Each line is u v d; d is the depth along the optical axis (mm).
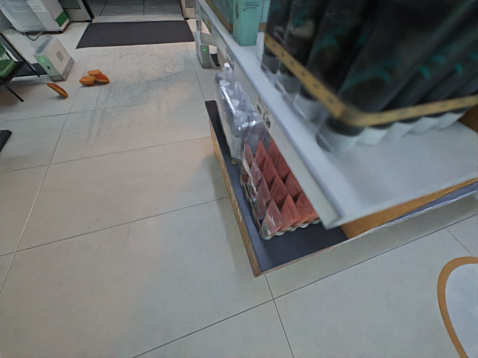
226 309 654
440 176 179
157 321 624
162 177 976
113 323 614
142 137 1147
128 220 827
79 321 613
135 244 767
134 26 2313
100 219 822
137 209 861
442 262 793
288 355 591
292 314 656
